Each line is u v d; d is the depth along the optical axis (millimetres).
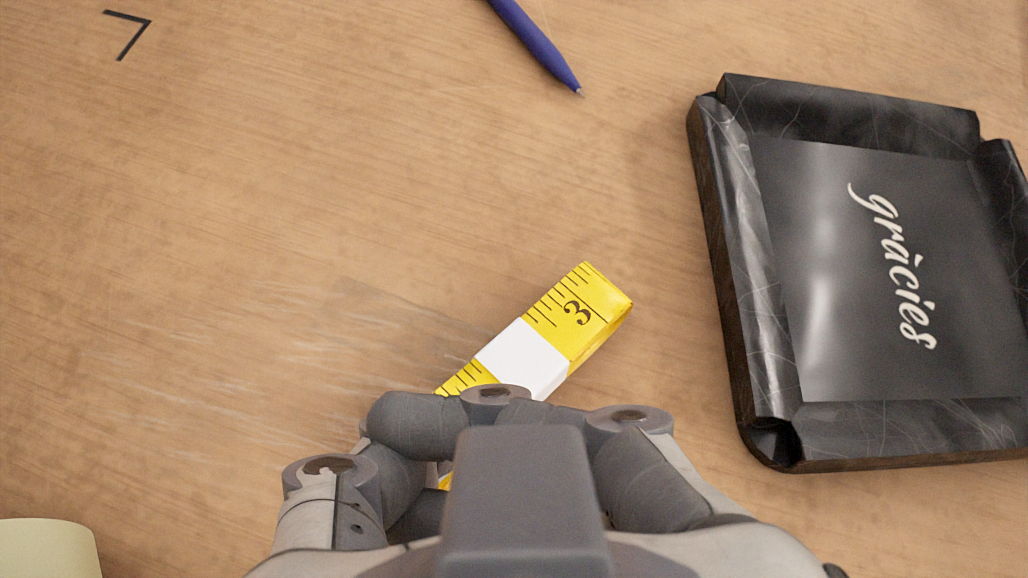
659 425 152
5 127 289
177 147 296
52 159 285
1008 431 267
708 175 309
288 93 317
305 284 275
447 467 196
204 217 282
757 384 262
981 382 289
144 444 238
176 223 279
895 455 255
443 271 286
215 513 231
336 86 322
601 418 158
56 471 228
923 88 382
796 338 286
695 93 350
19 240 265
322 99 317
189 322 261
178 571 220
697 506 116
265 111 310
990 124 378
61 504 223
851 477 268
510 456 82
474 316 279
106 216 276
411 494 175
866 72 379
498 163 313
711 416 272
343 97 319
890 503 265
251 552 227
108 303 260
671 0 381
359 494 149
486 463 80
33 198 275
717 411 274
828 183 327
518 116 327
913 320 299
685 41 367
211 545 226
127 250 271
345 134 310
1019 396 288
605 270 296
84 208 276
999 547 261
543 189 310
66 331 252
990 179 342
